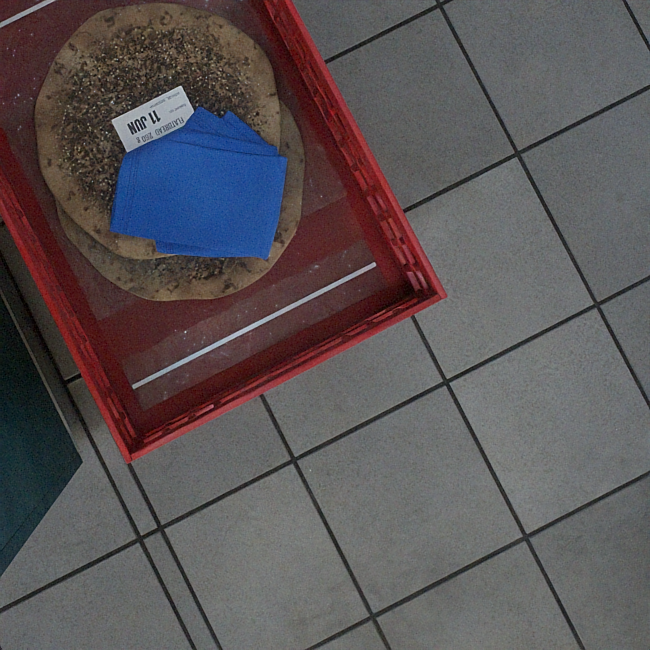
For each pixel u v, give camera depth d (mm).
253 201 896
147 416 932
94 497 1300
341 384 1309
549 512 1301
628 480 1303
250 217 895
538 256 1320
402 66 1334
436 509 1300
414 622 1292
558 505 1301
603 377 1311
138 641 1290
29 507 874
